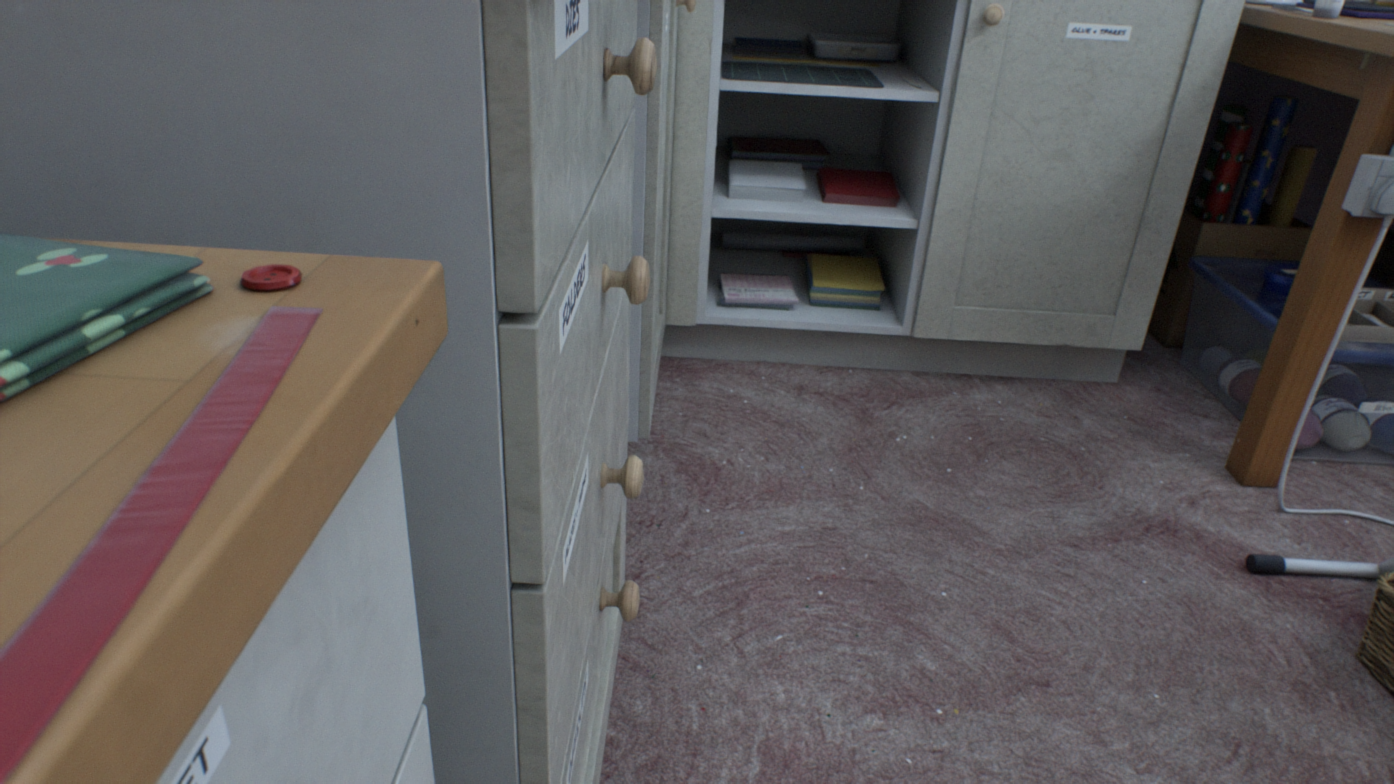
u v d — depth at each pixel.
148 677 0.152
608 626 0.989
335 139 0.365
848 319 1.935
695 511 1.499
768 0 2.147
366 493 0.310
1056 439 1.769
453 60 0.350
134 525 0.175
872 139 2.283
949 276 1.839
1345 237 1.440
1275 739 1.133
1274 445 1.610
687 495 1.538
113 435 0.203
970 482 1.618
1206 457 1.736
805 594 1.330
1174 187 1.746
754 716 1.124
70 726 0.134
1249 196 2.061
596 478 0.690
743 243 2.247
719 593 1.322
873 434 1.751
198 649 0.167
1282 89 2.220
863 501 1.549
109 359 0.235
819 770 1.058
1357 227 1.432
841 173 2.031
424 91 0.356
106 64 0.355
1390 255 2.059
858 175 2.023
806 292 2.060
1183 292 2.121
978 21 1.625
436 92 0.356
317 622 0.275
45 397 0.216
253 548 0.186
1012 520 1.521
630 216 0.860
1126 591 1.372
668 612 1.282
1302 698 1.196
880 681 1.186
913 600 1.330
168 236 0.386
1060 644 1.264
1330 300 1.487
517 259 0.387
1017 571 1.402
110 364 0.233
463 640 0.481
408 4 0.342
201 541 0.172
